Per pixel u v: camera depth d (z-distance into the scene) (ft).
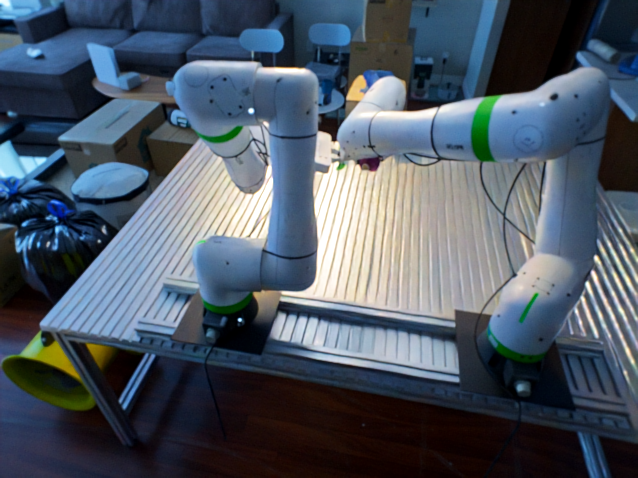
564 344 3.643
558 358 3.507
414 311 3.911
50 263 6.640
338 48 15.300
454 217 5.272
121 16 14.865
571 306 3.031
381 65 10.557
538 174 5.946
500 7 11.653
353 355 3.553
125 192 7.769
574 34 12.380
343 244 4.833
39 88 12.528
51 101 12.818
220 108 2.739
